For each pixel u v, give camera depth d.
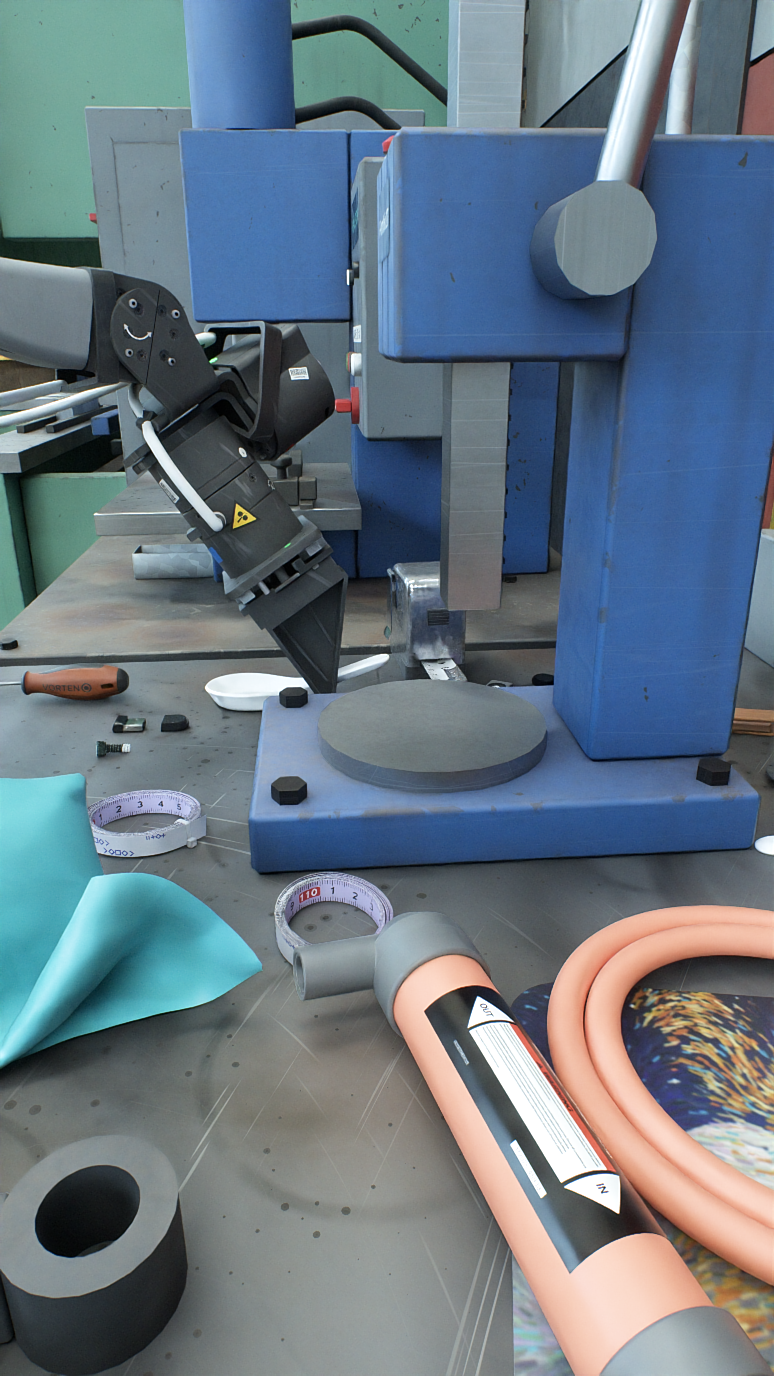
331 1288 0.249
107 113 1.412
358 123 1.444
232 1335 0.238
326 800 0.441
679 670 0.460
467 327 0.381
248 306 1.047
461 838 0.440
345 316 1.059
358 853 0.438
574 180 0.364
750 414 0.414
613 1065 0.292
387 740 0.478
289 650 0.615
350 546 1.161
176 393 0.527
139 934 0.353
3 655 0.905
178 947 0.360
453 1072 0.279
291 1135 0.297
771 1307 0.242
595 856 0.454
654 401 0.409
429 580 0.658
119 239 1.478
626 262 0.338
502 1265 0.255
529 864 0.449
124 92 1.580
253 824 0.429
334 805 0.436
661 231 0.383
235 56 0.957
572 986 0.328
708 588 0.444
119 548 1.366
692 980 0.367
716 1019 0.345
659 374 0.405
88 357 0.495
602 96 1.357
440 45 1.591
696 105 1.035
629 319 0.389
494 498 0.445
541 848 0.446
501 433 0.434
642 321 0.396
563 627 0.514
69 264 2.218
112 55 1.559
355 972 0.332
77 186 1.627
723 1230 0.239
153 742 0.588
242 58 0.958
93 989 0.346
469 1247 0.260
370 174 0.832
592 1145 0.248
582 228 0.333
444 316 0.379
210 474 0.559
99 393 0.592
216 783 0.533
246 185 1.001
